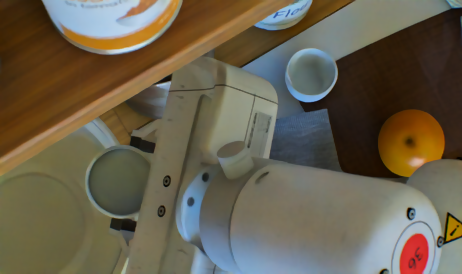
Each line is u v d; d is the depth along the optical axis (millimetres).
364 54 849
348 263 374
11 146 378
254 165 460
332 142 816
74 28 364
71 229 787
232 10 398
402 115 775
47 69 388
